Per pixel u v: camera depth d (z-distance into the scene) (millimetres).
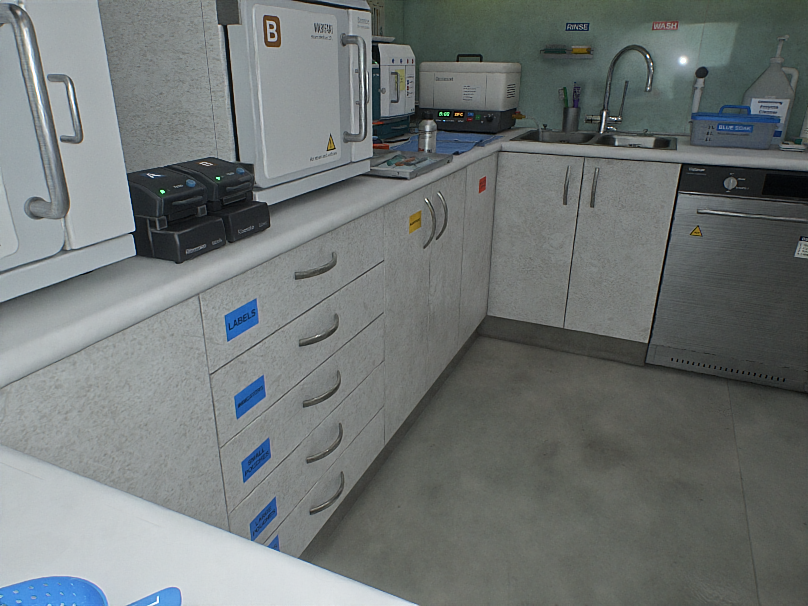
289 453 1214
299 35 1137
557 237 2363
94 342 711
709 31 2393
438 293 1941
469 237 2168
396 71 2216
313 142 1242
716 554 1511
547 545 1535
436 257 1864
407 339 1743
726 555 1509
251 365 1042
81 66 720
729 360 2303
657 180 2141
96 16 728
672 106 2538
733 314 2193
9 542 379
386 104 2214
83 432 736
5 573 356
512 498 1699
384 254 1493
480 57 2583
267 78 1069
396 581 1424
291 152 1174
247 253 960
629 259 2277
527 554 1506
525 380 2330
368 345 1491
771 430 2026
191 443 928
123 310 744
